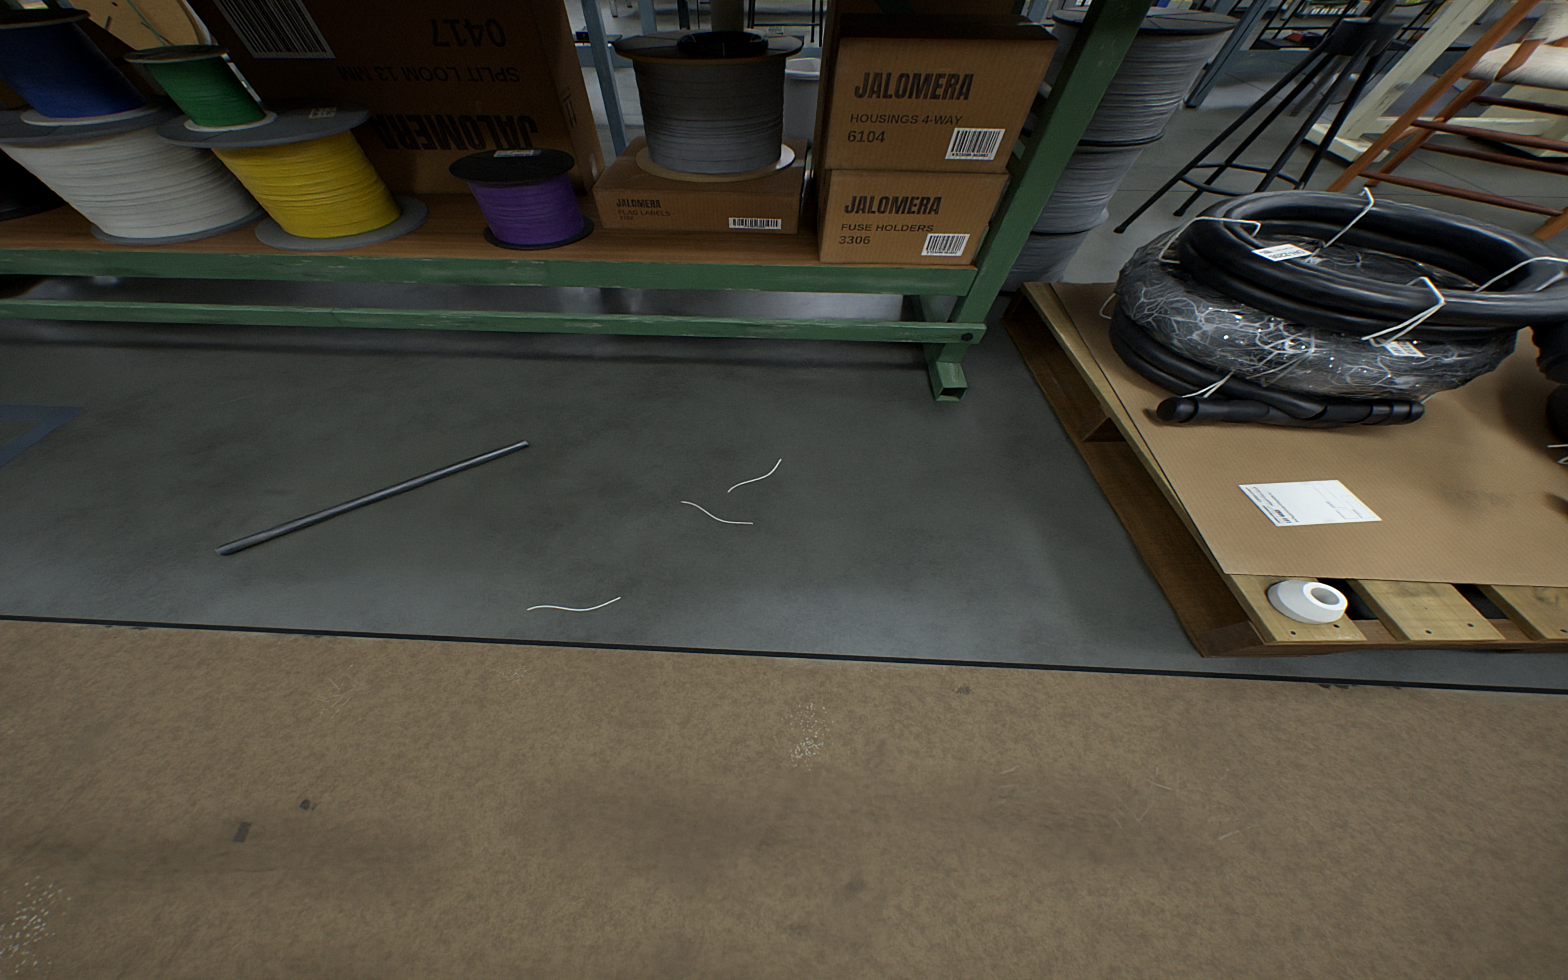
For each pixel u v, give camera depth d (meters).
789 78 1.891
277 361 1.176
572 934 0.527
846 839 0.579
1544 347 0.673
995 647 0.729
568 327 1.025
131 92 0.865
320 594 0.787
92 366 1.166
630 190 0.923
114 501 0.908
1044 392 1.093
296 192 0.879
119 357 1.188
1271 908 0.539
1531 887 0.550
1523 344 1.010
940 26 0.666
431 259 0.917
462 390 1.106
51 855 0.571
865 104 0.686
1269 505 0.748
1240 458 0.811
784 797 0.606
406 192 1.110
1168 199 1.769
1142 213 1.694
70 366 1.166
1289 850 0.571
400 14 0.837
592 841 0.578
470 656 0.718
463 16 0.837
